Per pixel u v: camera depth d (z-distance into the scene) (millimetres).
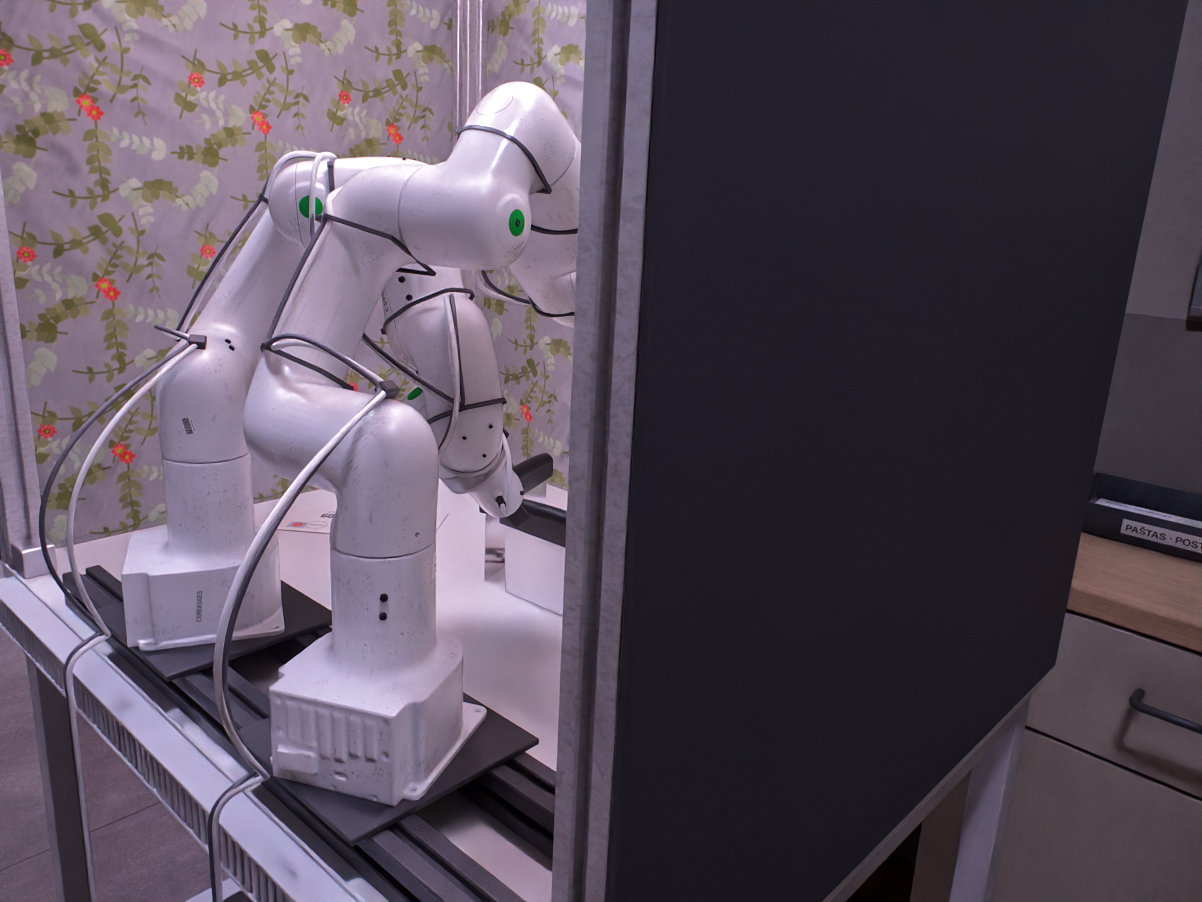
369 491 665
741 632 503
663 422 411
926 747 772
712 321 421
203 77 1216
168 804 804
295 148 1328
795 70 426
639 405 401
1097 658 1085
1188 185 1306
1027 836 1180
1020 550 847
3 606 1074
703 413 432
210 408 863
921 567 676
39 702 1191
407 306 866
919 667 718
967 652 797
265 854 697
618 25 381
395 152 1448
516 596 1137
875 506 595
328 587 1136
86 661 949
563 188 784
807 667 572
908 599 671
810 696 584
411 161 869
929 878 1287
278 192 832
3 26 1048
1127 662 1063
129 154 1171
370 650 701
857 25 456
